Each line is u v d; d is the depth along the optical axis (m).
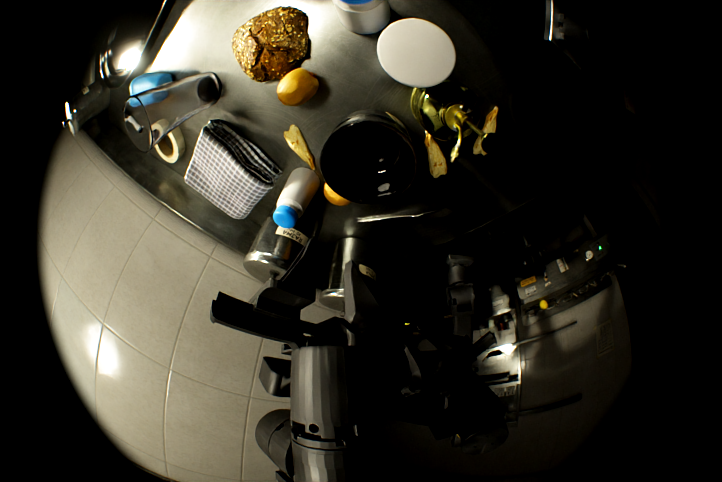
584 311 0.553
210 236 0.352
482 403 0.126
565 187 0.818
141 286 0.195
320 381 0.077
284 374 0.119
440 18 0.081
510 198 0.271
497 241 1.580
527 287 0.842
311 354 0.090
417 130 0.221
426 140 0.226
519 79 0.440
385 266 0.542
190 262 0.308
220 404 0.205
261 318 0.090
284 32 0.103
